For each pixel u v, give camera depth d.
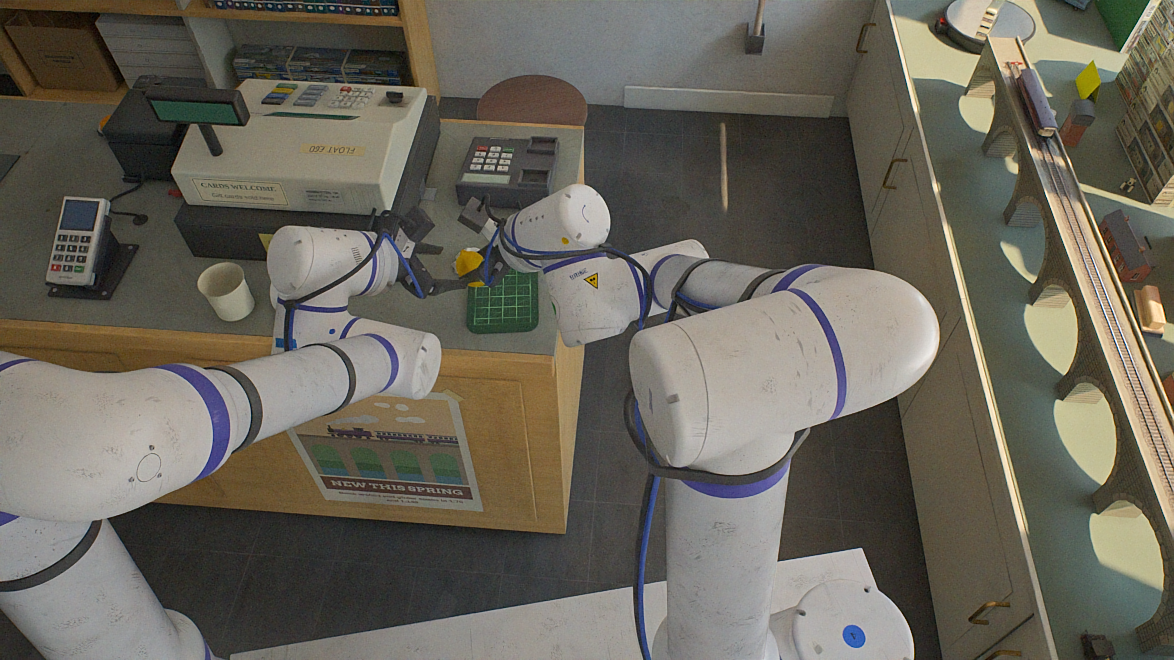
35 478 0.605
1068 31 2.590
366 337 1.123
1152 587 1.512
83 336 1.509
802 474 2.337
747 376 0.651
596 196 1.244
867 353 0.671
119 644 0.887
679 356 0.651
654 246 2.873
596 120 3.291
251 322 1.510
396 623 2.084
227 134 1.525
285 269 1.171
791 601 1.390
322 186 1.482
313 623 2.084
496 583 2.146
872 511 2.268
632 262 1.202
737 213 2.972
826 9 2.944
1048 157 1.956
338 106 1.642
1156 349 1.840
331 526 2.243
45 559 0.761
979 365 1.816
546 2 3.012
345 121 1.538
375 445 1.814
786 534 2.227
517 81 2.373
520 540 2.218
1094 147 2.255
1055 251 1.825
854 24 2.981
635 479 2.328
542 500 1.985
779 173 3.100
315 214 1.536
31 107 1.891
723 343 0.659
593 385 2.521
